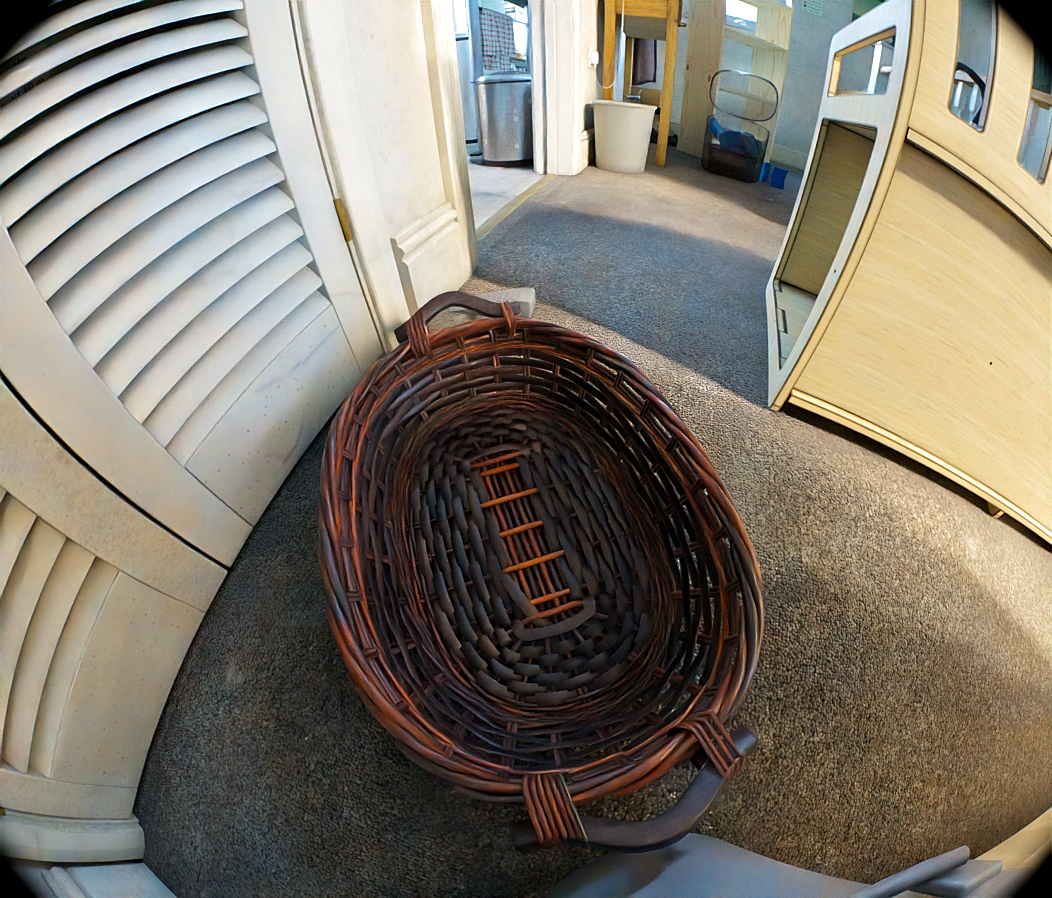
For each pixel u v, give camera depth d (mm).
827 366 335
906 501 322
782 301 499
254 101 176
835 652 243
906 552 286
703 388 433
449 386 403
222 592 296
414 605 287
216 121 156
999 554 253
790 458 368
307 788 199
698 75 1165
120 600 179
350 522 275
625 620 277
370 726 236
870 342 285
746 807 181
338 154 269
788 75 1317
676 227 763
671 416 293
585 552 312
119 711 158
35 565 109
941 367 246
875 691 213
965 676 187
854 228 220
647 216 804
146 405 194
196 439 248
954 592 246
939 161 122
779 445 379
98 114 64
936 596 249
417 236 437
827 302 277
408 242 426
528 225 758
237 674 250
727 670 194
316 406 383
